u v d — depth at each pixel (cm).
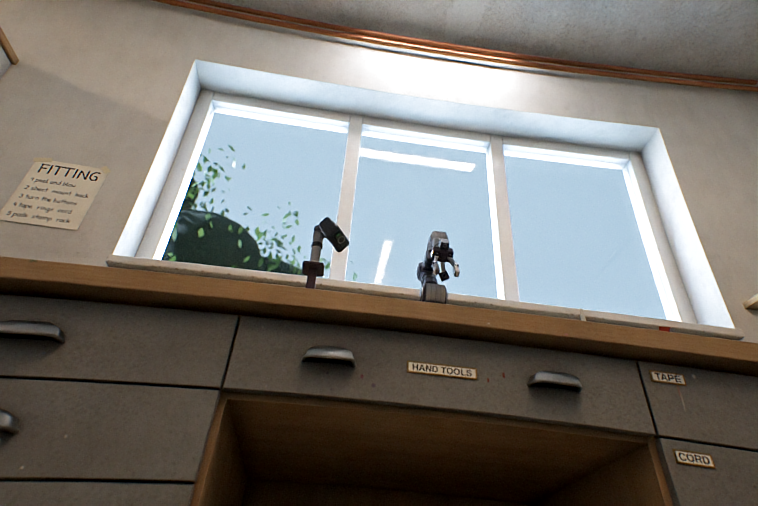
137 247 183.6
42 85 200.9
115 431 82.3
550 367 98.7
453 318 97.4
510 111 235.3
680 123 244.1
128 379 86.8
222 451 92.6
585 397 96.4
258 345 92.8
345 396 89.8
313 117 235.5
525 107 237.0
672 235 220.2
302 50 237.1
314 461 118.3
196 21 236.5
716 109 253.0
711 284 195.8
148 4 237.4
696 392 100.4
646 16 242.6
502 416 92.9
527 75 250.7
